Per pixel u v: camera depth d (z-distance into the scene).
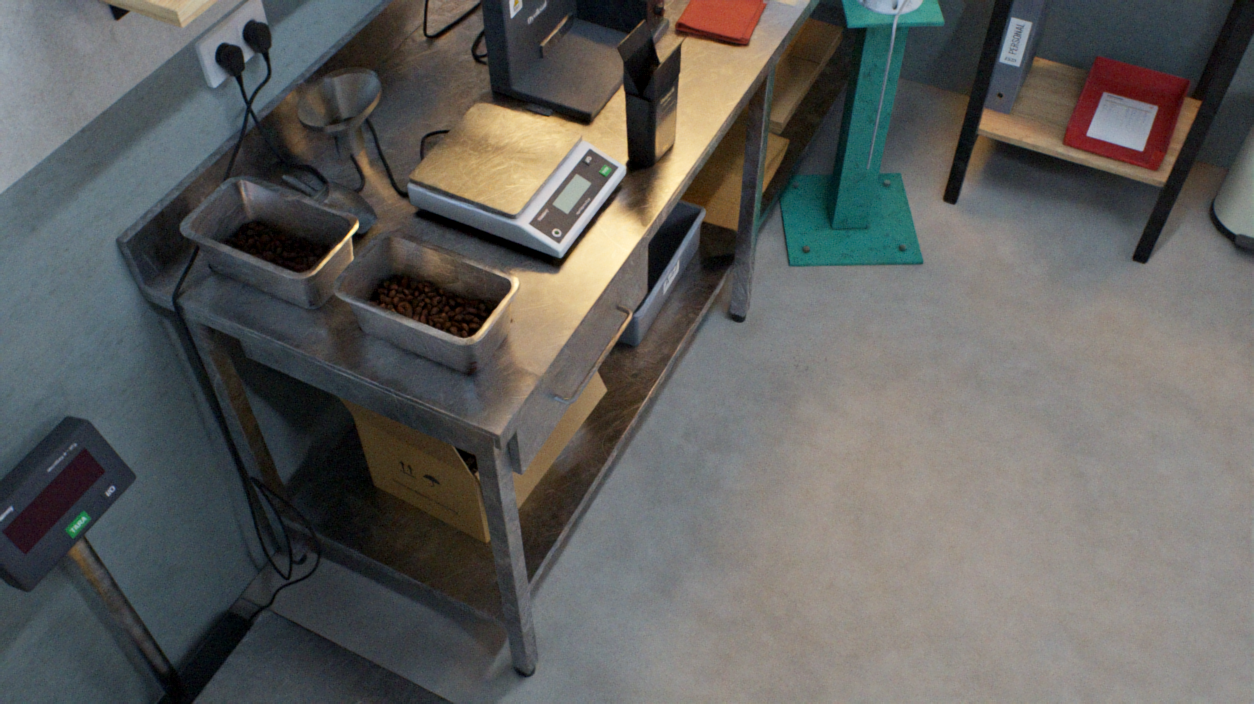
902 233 3.272
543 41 2.281
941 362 2.987
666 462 2.800
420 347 1.811
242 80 1.961
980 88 3.055
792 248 3.240
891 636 2.502
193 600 2.430
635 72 2.025
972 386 2.936
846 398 2.917
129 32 1.753
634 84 2.045
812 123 3.260
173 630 2.403
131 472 1.898
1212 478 2.750
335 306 1.909
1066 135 3.113
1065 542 2.644
